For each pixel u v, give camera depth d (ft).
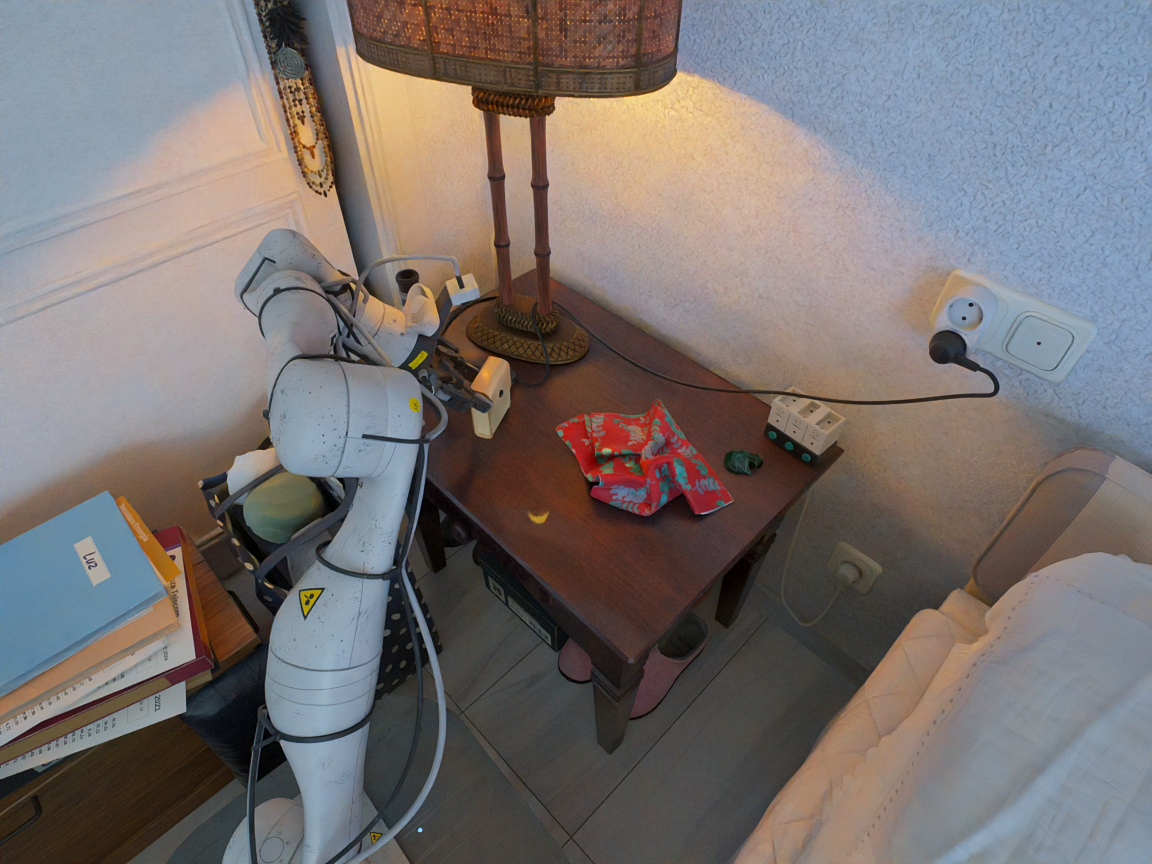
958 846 1.609
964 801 1.645
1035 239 2.324
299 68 3.284
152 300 3.492
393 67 2.703
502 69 2.516
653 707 4.180
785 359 3.434
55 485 3.616
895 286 2.797
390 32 2.632
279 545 3.681
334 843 1.855
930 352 2.563
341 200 4.303
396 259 2.560
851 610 4.052
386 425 1.671
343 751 1.817
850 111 2.564
